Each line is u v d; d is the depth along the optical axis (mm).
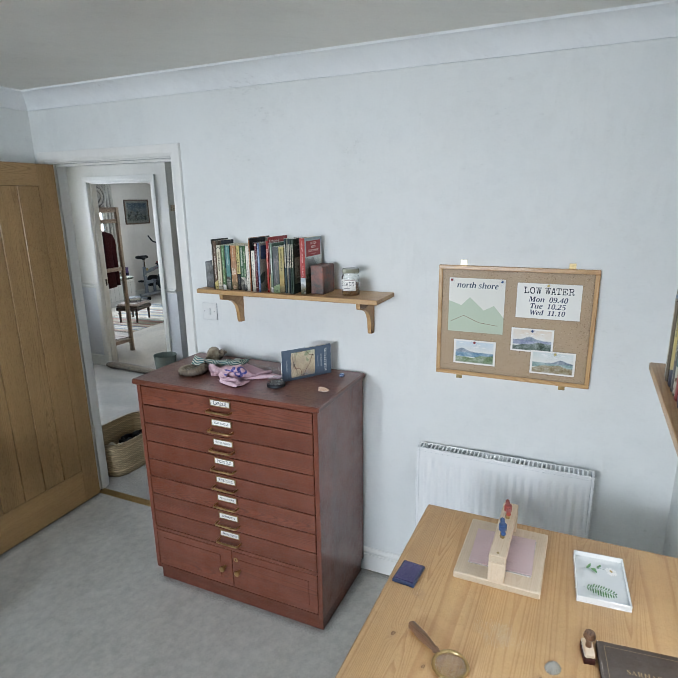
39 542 2918
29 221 2798
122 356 6448
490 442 2263
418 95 2048
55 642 2251
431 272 2192
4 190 2661
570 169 1899
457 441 2324
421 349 2290
